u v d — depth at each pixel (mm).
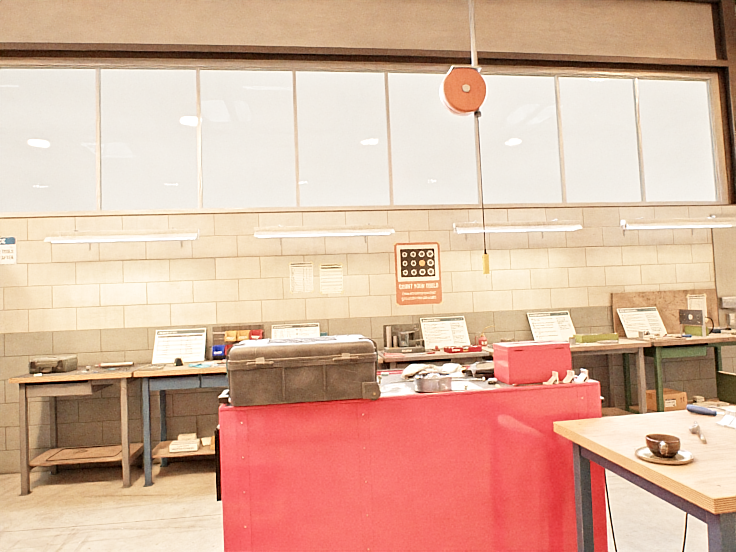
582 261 5018
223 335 4480
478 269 4871
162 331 4435
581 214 5043
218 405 4489
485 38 5169
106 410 4363
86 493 3730
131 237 4123
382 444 1863
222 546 2844
